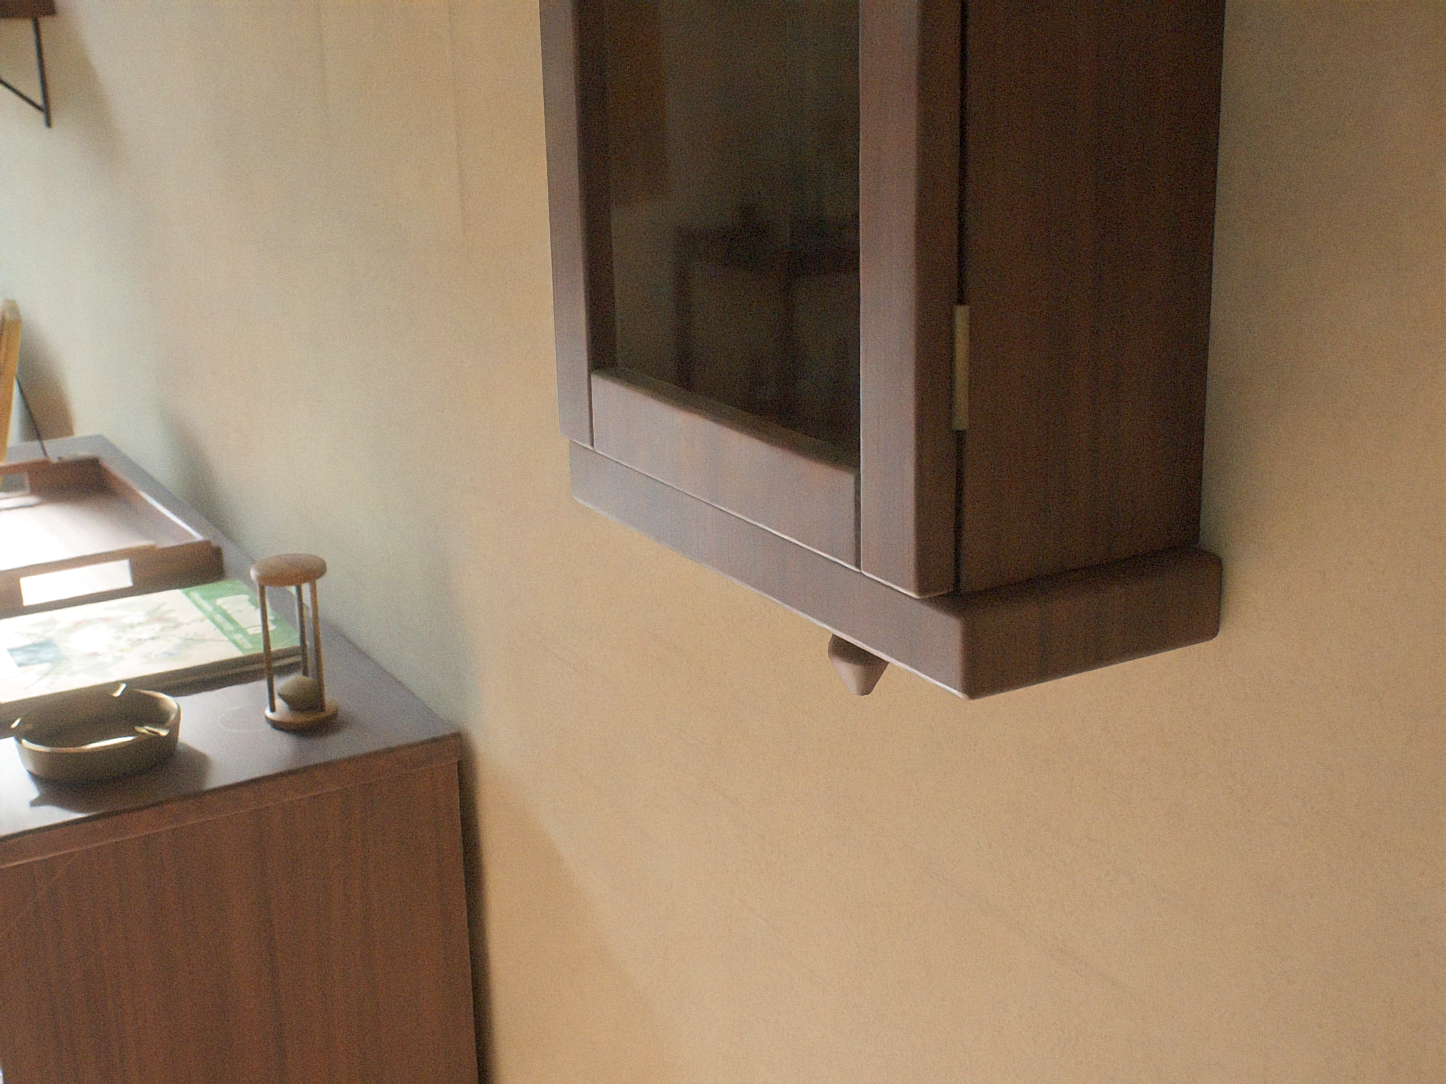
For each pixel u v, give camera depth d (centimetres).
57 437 280.5
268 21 166.8
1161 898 82.5
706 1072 124.6
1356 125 66.8
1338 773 72.4
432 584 154.1
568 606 131.6
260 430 189.3
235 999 144.8
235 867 142.3
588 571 127.9
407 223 146.1
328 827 145.3
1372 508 68.9
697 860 120.7
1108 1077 87.7
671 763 121.7
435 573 153.1
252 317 185.4
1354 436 69.1
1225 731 77.4
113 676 156.4
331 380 167.8
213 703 154.3
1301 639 72.9
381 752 144.6
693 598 115.5
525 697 141.0
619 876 131.6
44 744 145.5
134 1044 141.7
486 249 133.9
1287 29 68.7
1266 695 75.0
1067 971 89.1
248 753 144.5
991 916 93.7
